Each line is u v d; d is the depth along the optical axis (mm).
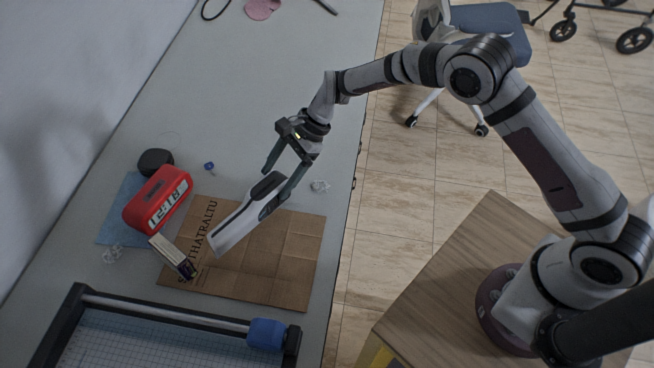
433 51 506
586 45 2661
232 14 1254
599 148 2154
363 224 1861
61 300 737
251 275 768
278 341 640
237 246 801
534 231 865
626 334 426
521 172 2052
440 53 501
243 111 1018
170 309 720
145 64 1069
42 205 797
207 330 701
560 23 2562
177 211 849
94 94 893
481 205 900
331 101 698
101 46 890
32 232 783
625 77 2486
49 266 774
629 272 481
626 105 2345
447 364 710
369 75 600
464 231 862
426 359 714
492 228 867
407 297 777
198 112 1013
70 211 843
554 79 2462
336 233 827
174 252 714
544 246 639
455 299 777
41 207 795
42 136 769
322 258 795
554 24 2593
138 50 1028
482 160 2091
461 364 711
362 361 971
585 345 487
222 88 1064
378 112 2272
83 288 697
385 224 1864
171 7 1152
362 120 1008
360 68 620
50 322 715
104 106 933
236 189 883
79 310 694
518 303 588
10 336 700
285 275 769
